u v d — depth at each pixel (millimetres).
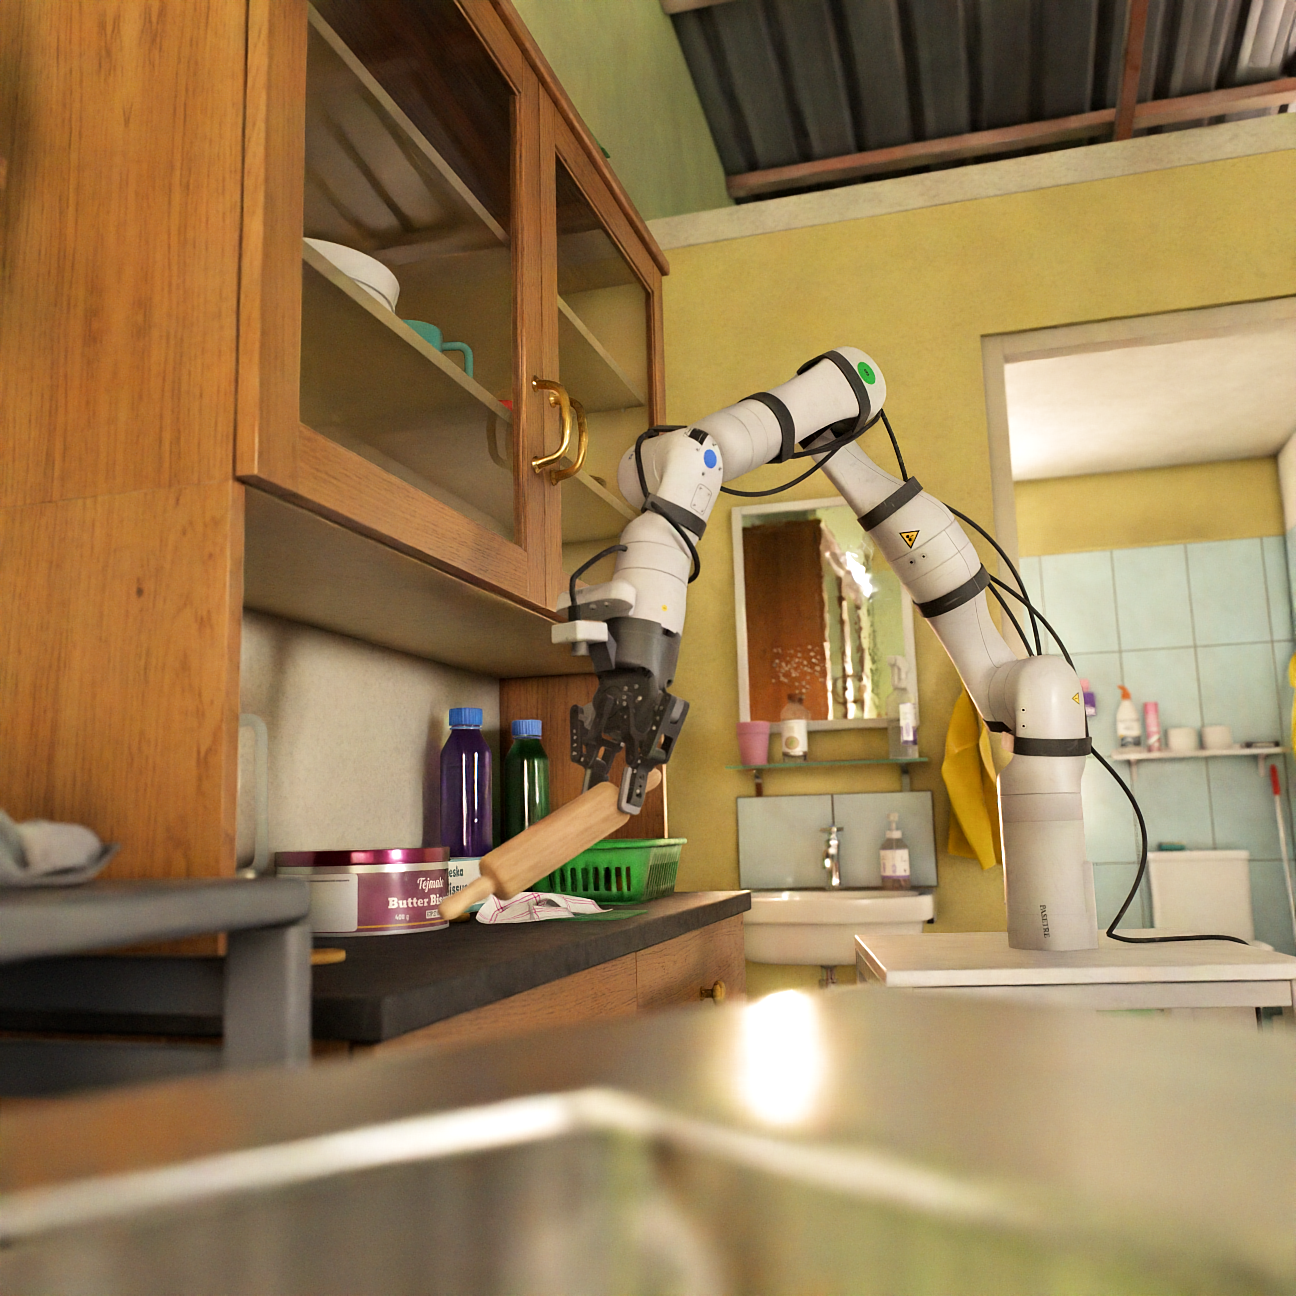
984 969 1179
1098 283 2821
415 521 1109
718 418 1200
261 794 1363
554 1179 233
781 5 3705
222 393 885
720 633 2962
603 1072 257
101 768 869
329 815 1498
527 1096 236
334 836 1506
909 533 1361
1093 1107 214
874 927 2440
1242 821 4952
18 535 921
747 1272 209
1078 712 1372
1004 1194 171
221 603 860
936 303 2925
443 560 1162
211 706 850
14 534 922
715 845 2892
